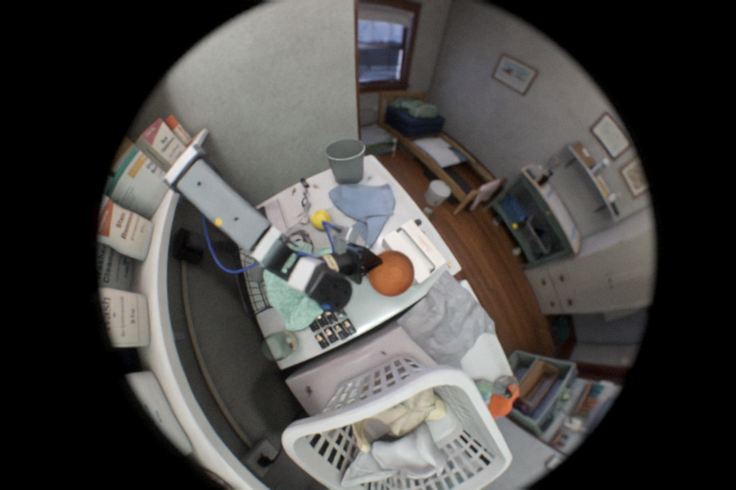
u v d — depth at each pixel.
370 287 0.465
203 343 0.245
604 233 0.490
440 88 1.413
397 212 0.552
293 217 0.528
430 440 0.189
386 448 0.185
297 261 0.250
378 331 0.512
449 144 1.826
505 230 1.734
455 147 1.787
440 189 1.575
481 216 1.767
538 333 1.286
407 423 0.222
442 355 0.396
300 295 0.371
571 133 0.458
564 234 0.845
